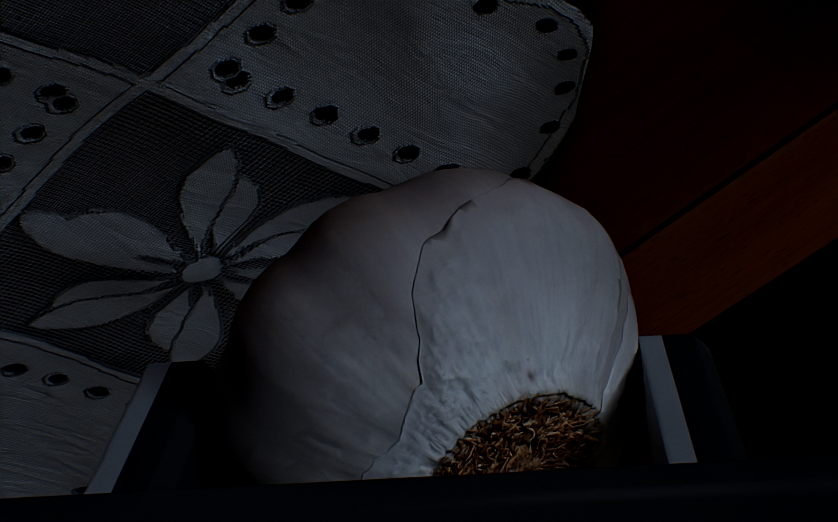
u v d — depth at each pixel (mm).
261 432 206
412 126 405
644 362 219
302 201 425
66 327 444
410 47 382
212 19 362
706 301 518
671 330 528
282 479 206
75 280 429
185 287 440
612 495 162
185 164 399
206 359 479
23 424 480
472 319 203
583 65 402
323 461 204
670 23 405
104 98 374
